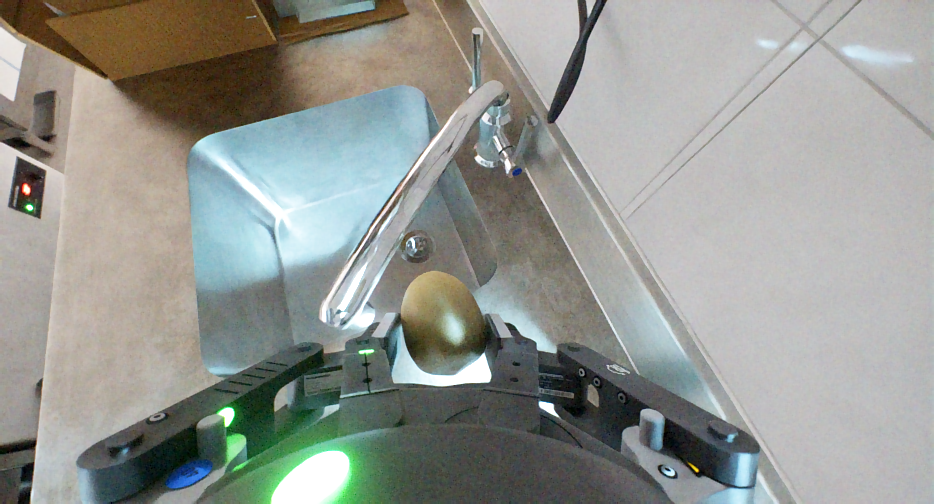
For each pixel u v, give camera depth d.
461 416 0.072
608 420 0.089
